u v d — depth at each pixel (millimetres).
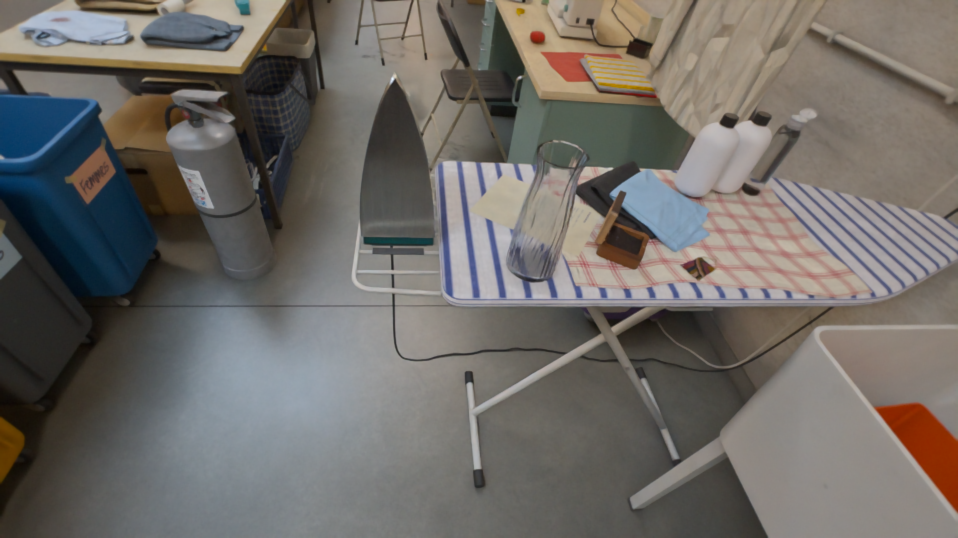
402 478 1260
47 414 1290
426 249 1960
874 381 806
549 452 1356
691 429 1459
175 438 1277
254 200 1567
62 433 1256
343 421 1362
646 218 759
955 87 960
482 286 639
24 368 1162
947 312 971
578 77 1591
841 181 1213
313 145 2486
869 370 775
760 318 1491
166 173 1800
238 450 1270
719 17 1037
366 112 2832
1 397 1165
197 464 1233
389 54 3591
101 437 1259
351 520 1171
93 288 1459
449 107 3002
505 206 784
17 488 1148
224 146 1356
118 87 2745
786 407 712
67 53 1365
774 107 1441
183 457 1242
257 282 1727
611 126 1602
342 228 2005
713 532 1238
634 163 891
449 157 2537
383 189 608
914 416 816
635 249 705
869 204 917
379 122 535
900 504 542
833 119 1238
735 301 681
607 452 1374
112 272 1433
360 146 2528
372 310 1684
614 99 1520
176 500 1165
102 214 1366
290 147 2263
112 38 1448
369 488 1232
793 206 881
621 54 1827
